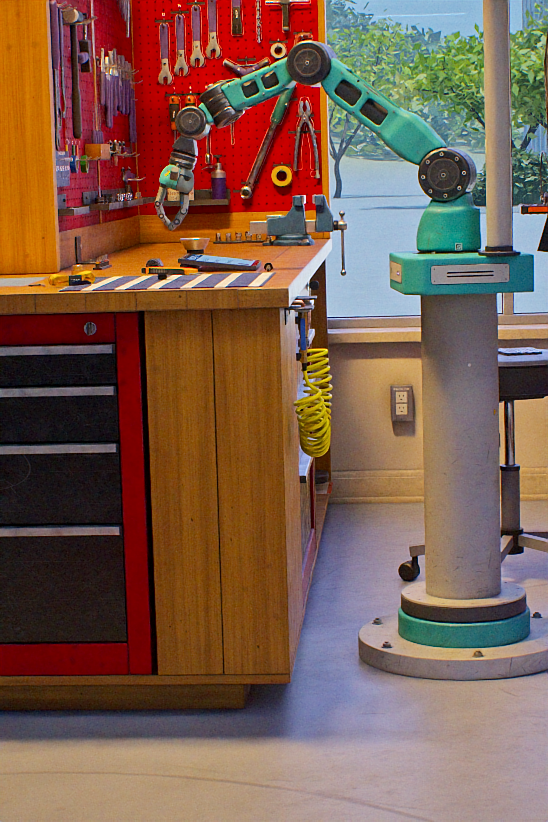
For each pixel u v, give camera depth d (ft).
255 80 13.605
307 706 12.640
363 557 17.342
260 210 19.286
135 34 19.131
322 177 19.188
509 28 19.809
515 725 12.076
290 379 13.048
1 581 12.445
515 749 11.585
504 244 12.904
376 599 15.667
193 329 12.105
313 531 16.039
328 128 19.304
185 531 12.285
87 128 16.309
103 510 12.336
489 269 12.899
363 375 19.974
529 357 15.719
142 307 12.040
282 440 12.163
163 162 19.285
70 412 12.263
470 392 13.399
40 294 12.073
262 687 13.131
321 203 17.788
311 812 10.568
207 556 12.298
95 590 12.411
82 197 15.970
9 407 12.285
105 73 16.939
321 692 12.965
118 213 18.016
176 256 16.463
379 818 10.439
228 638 12.362
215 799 10.832
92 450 12.213
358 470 20.113
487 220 12.937
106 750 11.804
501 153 12.820
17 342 12.198
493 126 12.802
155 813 10.624
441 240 13.304
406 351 19.910
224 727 12.220
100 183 16.965
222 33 19.073
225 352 12.111
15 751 11.832
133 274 13.896
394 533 18.413
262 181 19.245
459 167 13.251
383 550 17.627
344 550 17.678
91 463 12.299
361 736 11.944
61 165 14.728
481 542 13.562
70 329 12.164
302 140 19.164
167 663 12.411
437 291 12.899
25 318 12.173
